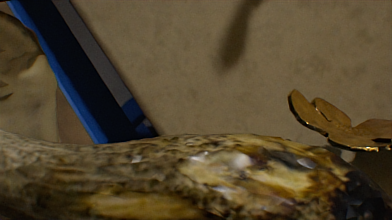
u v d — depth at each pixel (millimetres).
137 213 112
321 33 225
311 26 226
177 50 241
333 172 114
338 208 111
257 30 232
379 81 220
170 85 242
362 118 222
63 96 266
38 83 134
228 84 235
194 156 113
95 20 250
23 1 284
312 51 226
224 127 236
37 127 136
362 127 214
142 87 245
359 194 112
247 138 116
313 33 226
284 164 113
